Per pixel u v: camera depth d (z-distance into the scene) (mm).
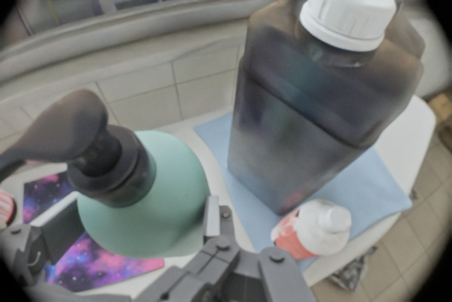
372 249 996
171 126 406
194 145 386
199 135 396
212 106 593
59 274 263
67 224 99
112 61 361
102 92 413
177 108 542
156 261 283
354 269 981
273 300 54
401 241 1094
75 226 106
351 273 967
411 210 1192
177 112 555
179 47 387
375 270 1017
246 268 72
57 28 338
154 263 282
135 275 274
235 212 326
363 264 1017
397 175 369
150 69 418
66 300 50
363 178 363
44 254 83
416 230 1125
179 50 389
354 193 348
